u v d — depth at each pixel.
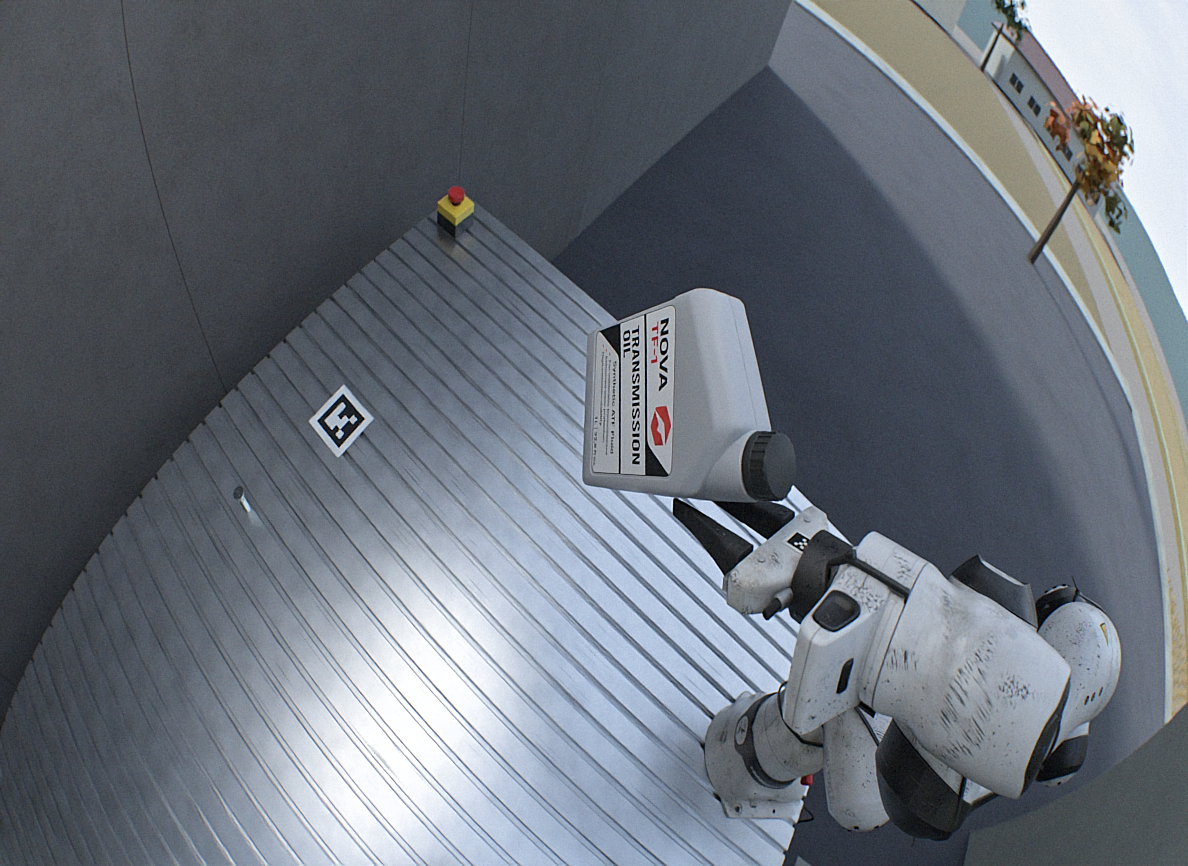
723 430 0.368
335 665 0.739
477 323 1.090
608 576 0.910
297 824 0.609
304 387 0.922
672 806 0.755
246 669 0.682
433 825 0.667
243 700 0.660
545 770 0.741
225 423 0.845
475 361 1.045
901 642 0.256
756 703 0.730
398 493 0.881
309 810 0.624
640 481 0.457
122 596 0.650
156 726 0.589
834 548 0.325
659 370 0.439
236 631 0.701
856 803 0.458
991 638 0.218
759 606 0.342
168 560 0.707
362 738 0.693
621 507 0.978
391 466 0.906
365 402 0.956
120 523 0.698
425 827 0.662
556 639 0.838
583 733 0.780
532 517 0.925
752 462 0.348
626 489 0.483
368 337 1.018
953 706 0.222
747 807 0.767
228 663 0.686
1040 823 1.265
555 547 0.911
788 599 0.332
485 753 0.732
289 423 0.895
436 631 0.796
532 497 0.943
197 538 0.741
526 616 0.856
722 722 0.803
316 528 0.814
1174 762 0.461
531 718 0.772
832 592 0.283
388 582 0.809
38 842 0.358
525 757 0.743
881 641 0.266
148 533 0.712
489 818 0.690
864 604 0.271
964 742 0.215
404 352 1.013
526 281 1.188
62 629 0.571
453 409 0.983
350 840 0.623
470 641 0.814
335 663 0.741
